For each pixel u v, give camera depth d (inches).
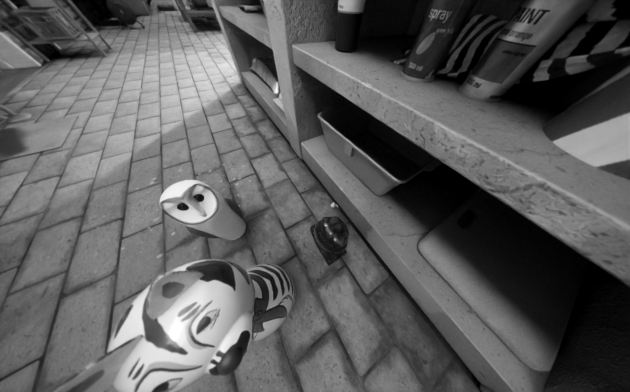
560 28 5.97
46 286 14.96
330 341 13.57
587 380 9.13
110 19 88.29
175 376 3.53
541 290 12.45
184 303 4.04
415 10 18.64
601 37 6.07
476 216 16.85
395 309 15.16
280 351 13.08
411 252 14.74
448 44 8.25
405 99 8.16
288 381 12.11
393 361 13.02
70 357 12.28
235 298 4.81
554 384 9.83
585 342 10.53
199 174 24.28
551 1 5.65
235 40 36.34
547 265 13.65
